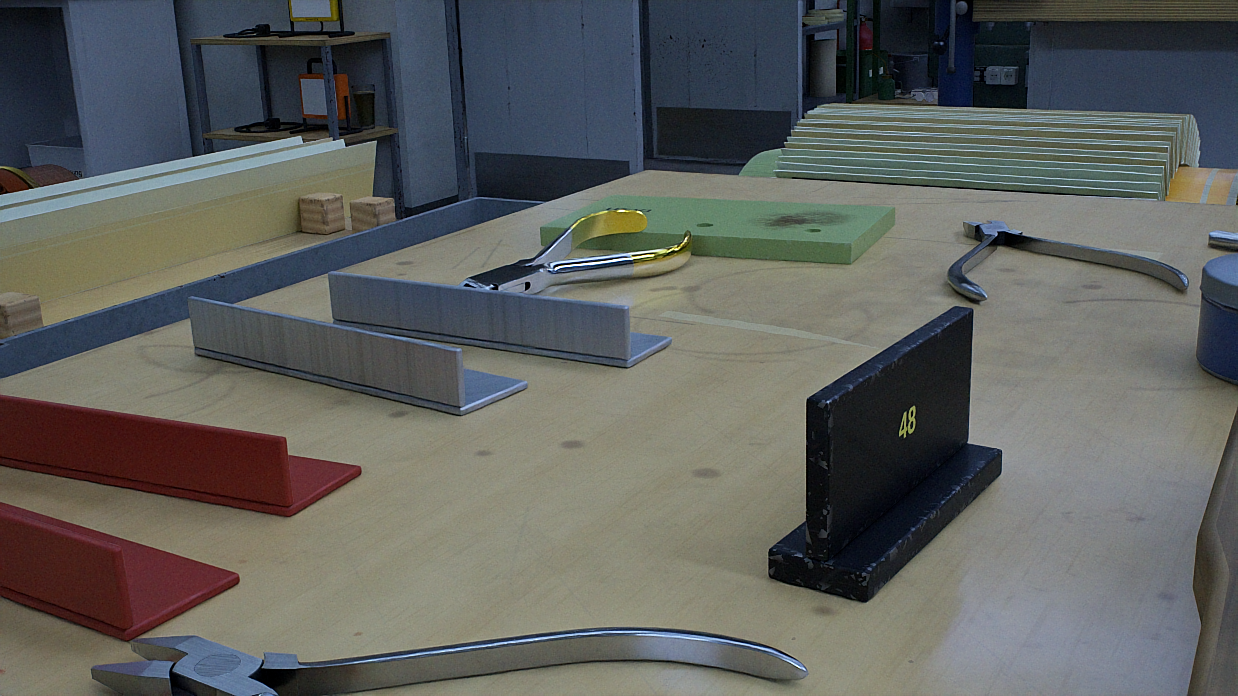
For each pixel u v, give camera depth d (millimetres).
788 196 797
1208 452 395
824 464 310
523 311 507
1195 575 256
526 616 314
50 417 402
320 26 4857
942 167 1489
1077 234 675
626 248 673
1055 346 499
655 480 389
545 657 291
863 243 649
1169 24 2950
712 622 308
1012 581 322
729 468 396
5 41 5318
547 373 489
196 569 337
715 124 6108
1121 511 358
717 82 6049
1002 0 2817
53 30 5469
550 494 382
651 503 374
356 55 4810
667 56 6139
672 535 353
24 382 500
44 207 788
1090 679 279
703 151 6175
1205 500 363
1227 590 230
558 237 624
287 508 372
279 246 895
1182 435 409
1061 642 294
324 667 282
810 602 316
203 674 280
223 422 450
